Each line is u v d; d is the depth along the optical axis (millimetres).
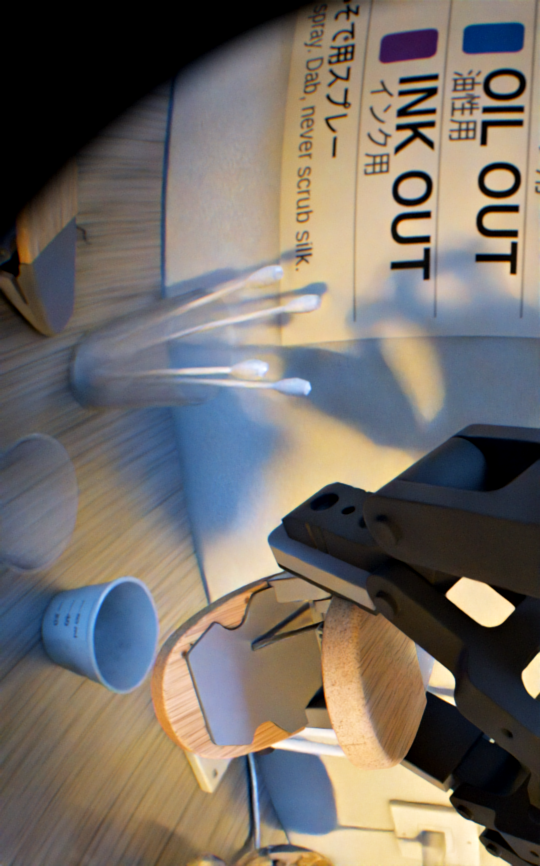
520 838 134
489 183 265
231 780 471
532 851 138
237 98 222
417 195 270
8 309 166
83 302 221
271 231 282
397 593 101
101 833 290
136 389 294
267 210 273
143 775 342
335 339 322
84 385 244
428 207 274
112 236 222
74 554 264
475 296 305
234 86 215
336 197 269
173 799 379
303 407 349
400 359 331
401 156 255
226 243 284
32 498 222
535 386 336
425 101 234
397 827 558
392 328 318
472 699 99
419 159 257
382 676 125
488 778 161
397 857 602
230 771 470
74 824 264
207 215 271
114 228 220
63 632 235
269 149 248
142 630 286
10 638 216
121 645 283
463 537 81
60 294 185
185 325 315
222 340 322
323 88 224
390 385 340
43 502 231
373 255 292
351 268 296
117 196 210
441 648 105
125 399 286
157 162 229
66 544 256
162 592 361
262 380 339
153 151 219
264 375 227
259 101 226
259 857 385
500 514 74
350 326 317
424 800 544
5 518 203
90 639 229
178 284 298
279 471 375
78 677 275
